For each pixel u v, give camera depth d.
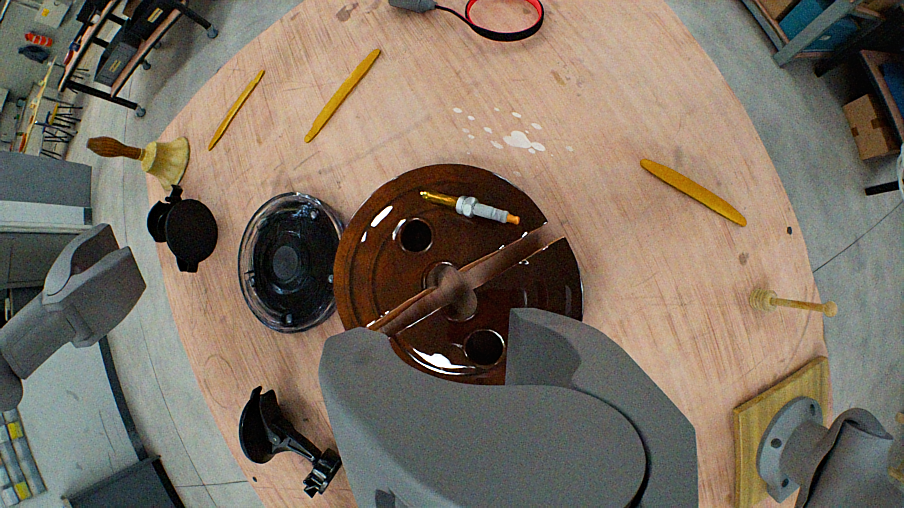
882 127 0.586
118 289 0.220
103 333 0.216
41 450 0.625
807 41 0.609
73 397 1.053
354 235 0.264
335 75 0.297
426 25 0.281
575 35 0.262
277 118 0.309
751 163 0.247
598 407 0.073
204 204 0.306
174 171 0.322
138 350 1.430
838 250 0.891
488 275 0.290
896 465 0.785
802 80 0.844
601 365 0.091
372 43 0.289
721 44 0.909
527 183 0.280
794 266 0.246
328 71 0.298
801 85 0.850
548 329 0.120
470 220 0.251
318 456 0.290
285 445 0.285
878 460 0.103
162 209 0.297
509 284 0.248
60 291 0.150
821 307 0.161
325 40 0.296
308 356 0.319
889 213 0.788
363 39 0.290
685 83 0.251
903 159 0.463
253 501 1.352
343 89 0.292
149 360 1.412
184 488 1.466
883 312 0.839
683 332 0.270
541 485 0.053
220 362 0.340
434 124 0.287
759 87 0.901
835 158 0.853
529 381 0.136
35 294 1.208
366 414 0.070
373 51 0.286
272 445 0.286
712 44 0.917
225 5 1.212
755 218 0.251
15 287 0.914
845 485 0.123
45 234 1.030
